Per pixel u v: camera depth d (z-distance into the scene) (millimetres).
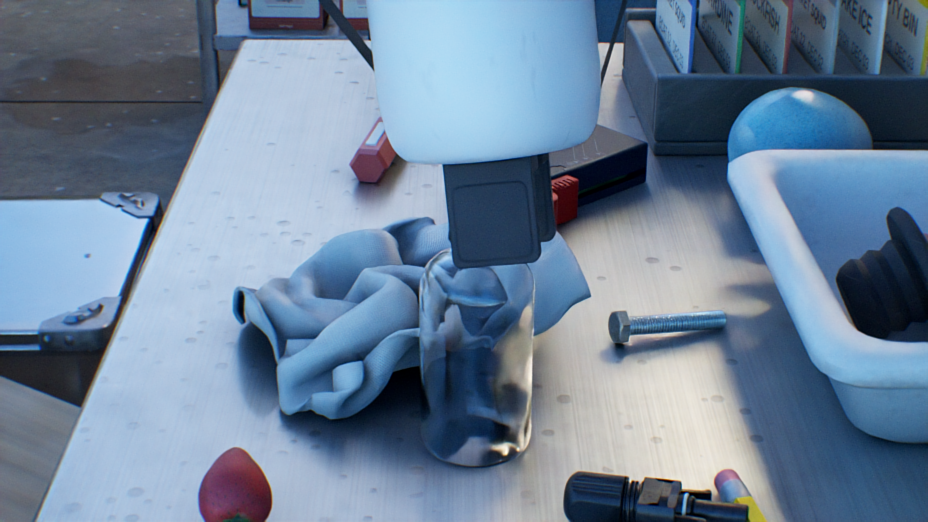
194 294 636
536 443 538
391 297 564
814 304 534
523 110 315
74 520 485
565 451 534
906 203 671
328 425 544
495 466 524
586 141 753
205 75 2946
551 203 366
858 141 719
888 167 666
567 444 538
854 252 672
